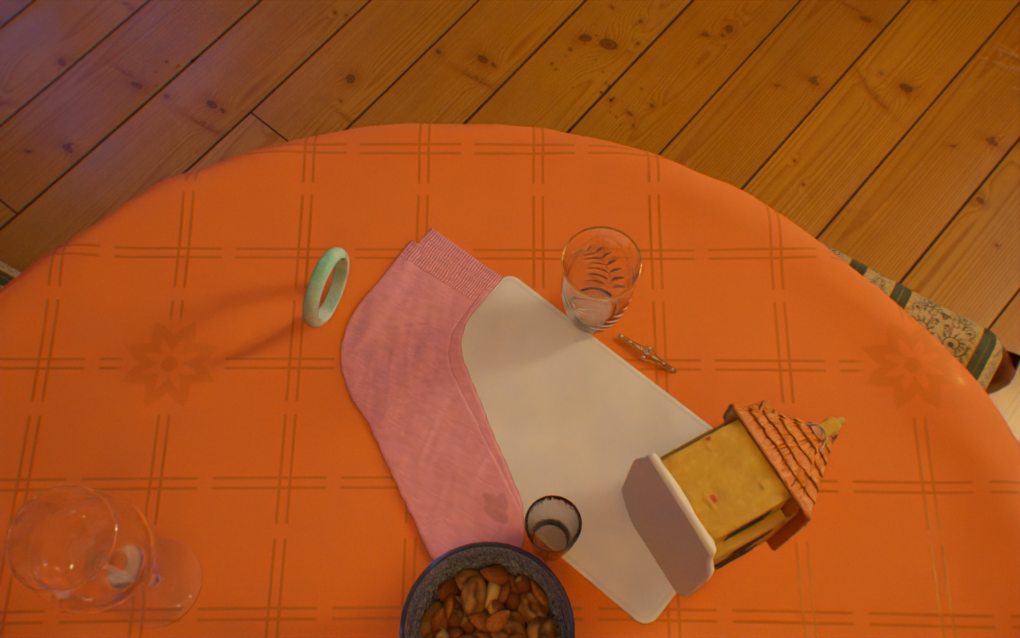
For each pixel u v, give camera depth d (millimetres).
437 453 949
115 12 2024
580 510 936
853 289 1003
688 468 783
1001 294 1826
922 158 1914
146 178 1908
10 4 2029
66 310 1003
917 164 1910
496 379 977
